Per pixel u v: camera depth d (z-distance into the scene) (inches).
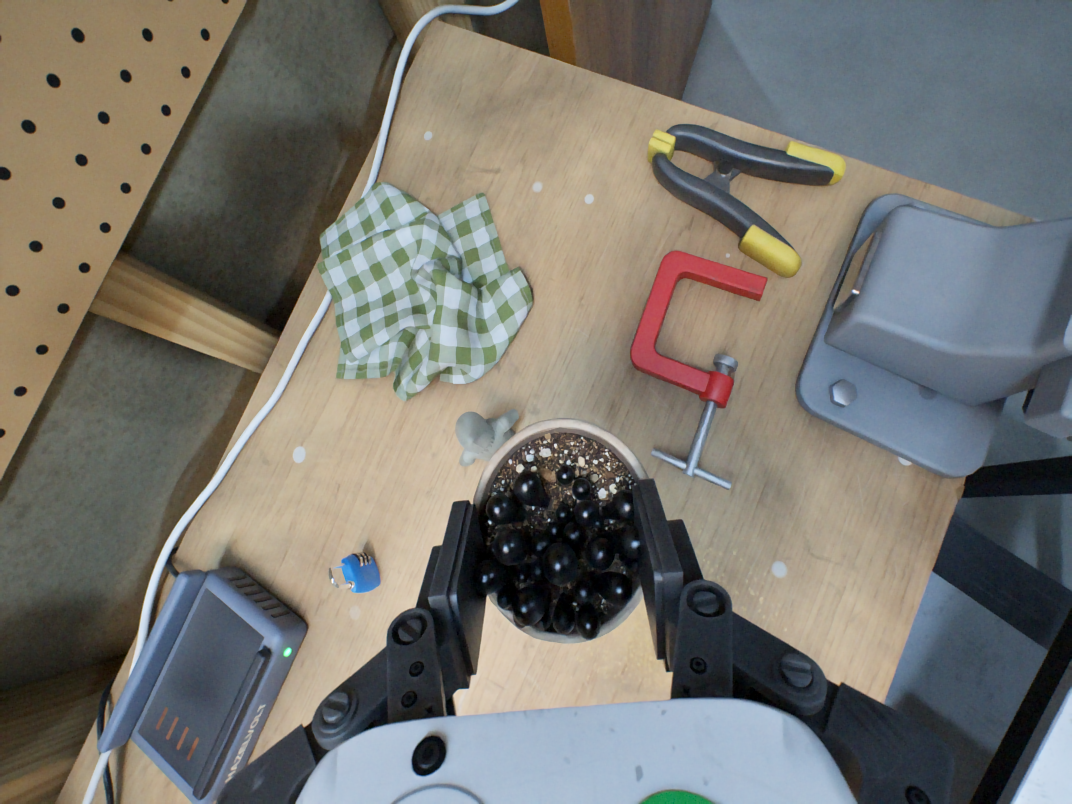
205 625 16.27
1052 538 41.38
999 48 48.84
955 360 11.95
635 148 17.59
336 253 19.14
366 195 19.00
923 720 33.17
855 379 14.32
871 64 51.26
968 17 49.97
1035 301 10.70
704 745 3.25
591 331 16.81
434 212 18.91
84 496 19.32
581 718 3.54
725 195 15.68
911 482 14.07
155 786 17.40
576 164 17.98
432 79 19.98
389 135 19.96
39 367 11.77
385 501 17.36
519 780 3.20
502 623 15.82
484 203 18.38
